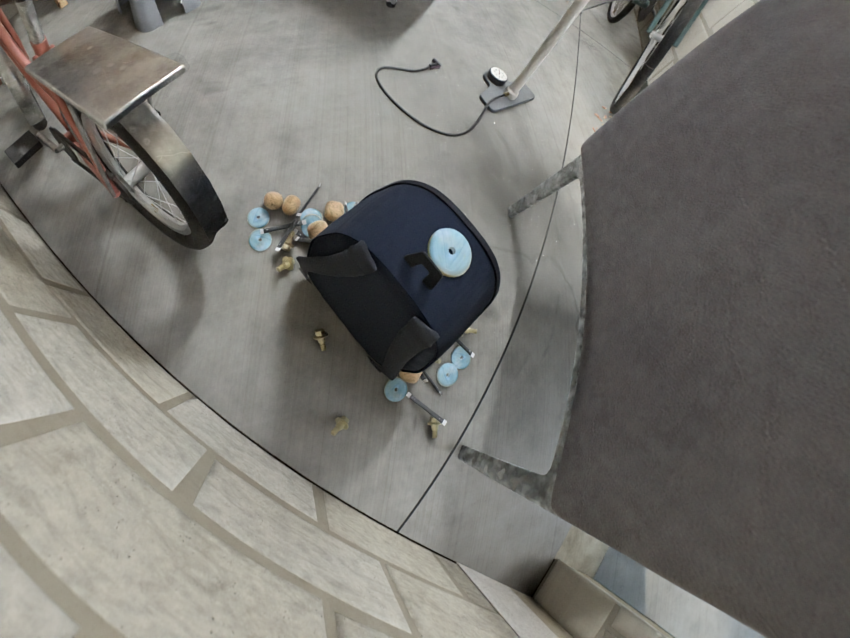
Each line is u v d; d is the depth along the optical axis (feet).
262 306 2.273
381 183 2.564
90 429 0.921
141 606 0.425
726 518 0.335
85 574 0.418
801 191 0.354
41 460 0.624
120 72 1.044
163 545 0.646
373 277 1.154
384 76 2.964
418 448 1.920
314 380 2.105
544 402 1.951
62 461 0.682
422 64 3.039
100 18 3.525
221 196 2.550
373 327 1.553
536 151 2.686
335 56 3.060
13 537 0.382
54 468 0.636
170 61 1.079
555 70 3.134
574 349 2.065
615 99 2.890
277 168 2.620
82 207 2.559
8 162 2.776
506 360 2.082
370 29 3.229
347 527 1.449
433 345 1.057
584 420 0.983
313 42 3.139
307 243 2.413
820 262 0.299
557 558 1.494
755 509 0.288
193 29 3.281
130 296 2.307
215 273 2.354
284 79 2.950
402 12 3.372
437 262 1.012
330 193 2.540
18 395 0.759
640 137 1.032
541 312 2.184
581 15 3.746
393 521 1.751
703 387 0.532
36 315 1.316
